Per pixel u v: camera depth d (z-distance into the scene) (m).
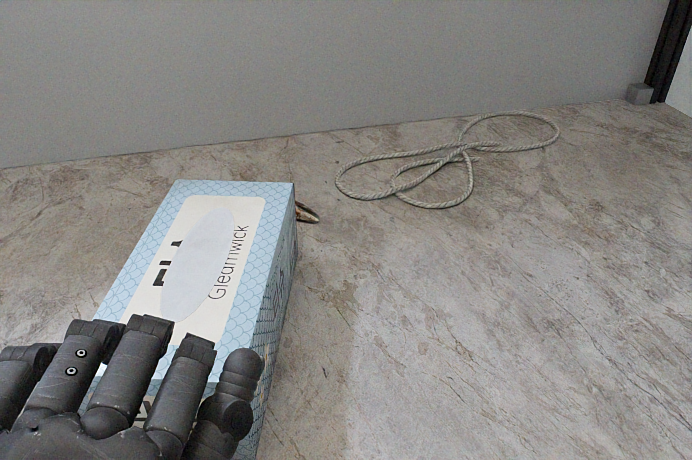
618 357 0.457
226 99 0.734
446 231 0.601
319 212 0.630
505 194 0.663
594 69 0.858
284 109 0.764
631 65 0.871
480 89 0.826
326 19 0.707
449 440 0.394
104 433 0.153
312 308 0.503
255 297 0.387
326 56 0.736
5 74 0.646
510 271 0.547
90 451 0.148
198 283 0.398
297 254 0.560
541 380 0.438
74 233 0.596
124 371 0.171
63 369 0.168
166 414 0.167
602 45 0.836
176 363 0.185
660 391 0.428
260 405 0.390
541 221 0.617
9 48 0.631
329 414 0.412
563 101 0.878
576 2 0.783
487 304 0.508
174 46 0.678
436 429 0.401
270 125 0.772
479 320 0.492
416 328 0.484
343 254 0.568
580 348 0.465
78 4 0.624
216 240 0.440
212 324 0.366
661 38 0.845
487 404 0.419
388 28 0.735
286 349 0.463
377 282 0.533
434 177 0.695
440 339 0.473
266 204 0.484
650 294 0.520
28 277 0.536
